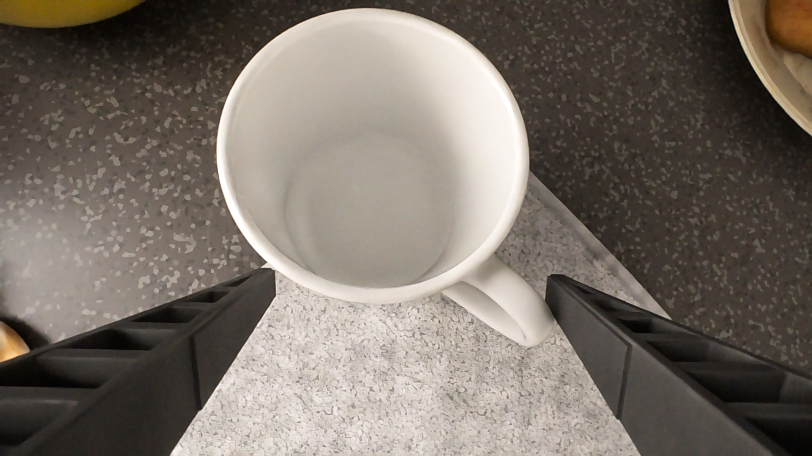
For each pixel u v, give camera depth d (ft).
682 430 0.227
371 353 0.622
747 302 0.726
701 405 0.213
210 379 0.303
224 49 0.701
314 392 0.602
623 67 0.791
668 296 0.710
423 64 0.456
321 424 0.595
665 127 0.776
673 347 0.285
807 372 0.714
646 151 0.761
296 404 0.596
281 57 0.393
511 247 0.681
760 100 0.814
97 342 0.275
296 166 0.600
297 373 0.604
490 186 0.460
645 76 0.793
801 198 0.781
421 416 0.613
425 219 0.649
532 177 0.710
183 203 0.644
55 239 0.612
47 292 0.597
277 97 0.435
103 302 0.603
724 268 0.733
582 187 0.731
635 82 0.787
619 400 0.289
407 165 0.662
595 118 0.762
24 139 0.634
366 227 0.635
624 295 0.688
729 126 0.793
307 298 0.626
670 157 0.764
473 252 0.374
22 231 0.609
